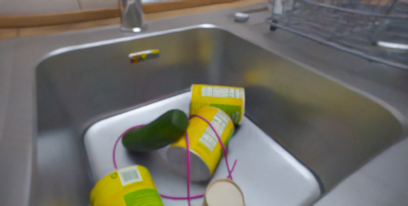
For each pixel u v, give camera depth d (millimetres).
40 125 220
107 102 426
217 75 507
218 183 269
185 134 317
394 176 169
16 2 402
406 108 235
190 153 294
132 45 397
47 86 322
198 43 472
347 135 287
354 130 277
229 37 437
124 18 390
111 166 351
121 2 373
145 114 454
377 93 256
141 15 398
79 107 395
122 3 374
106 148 380
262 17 521
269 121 402
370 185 161
